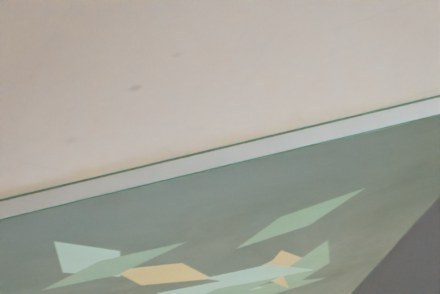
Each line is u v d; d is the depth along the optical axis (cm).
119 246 32.9
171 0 22.4
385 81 28.6
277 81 27.0
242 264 37.6
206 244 34.8
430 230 8.5
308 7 24.1
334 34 25.5
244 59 25.5
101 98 25.4
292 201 33.3
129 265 34.7
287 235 36.1
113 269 34.6
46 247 31.4
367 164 32.1
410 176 34.0
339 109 29.4
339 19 24.9
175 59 24.6
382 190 34.5
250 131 29.2
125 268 34.8
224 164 29.5
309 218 35.1
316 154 30.4
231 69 25.8
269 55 25.6
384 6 24.9
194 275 37.3
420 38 26.9
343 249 39.1
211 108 27.4
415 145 31.7
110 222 31.0
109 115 26.3
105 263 33.9
